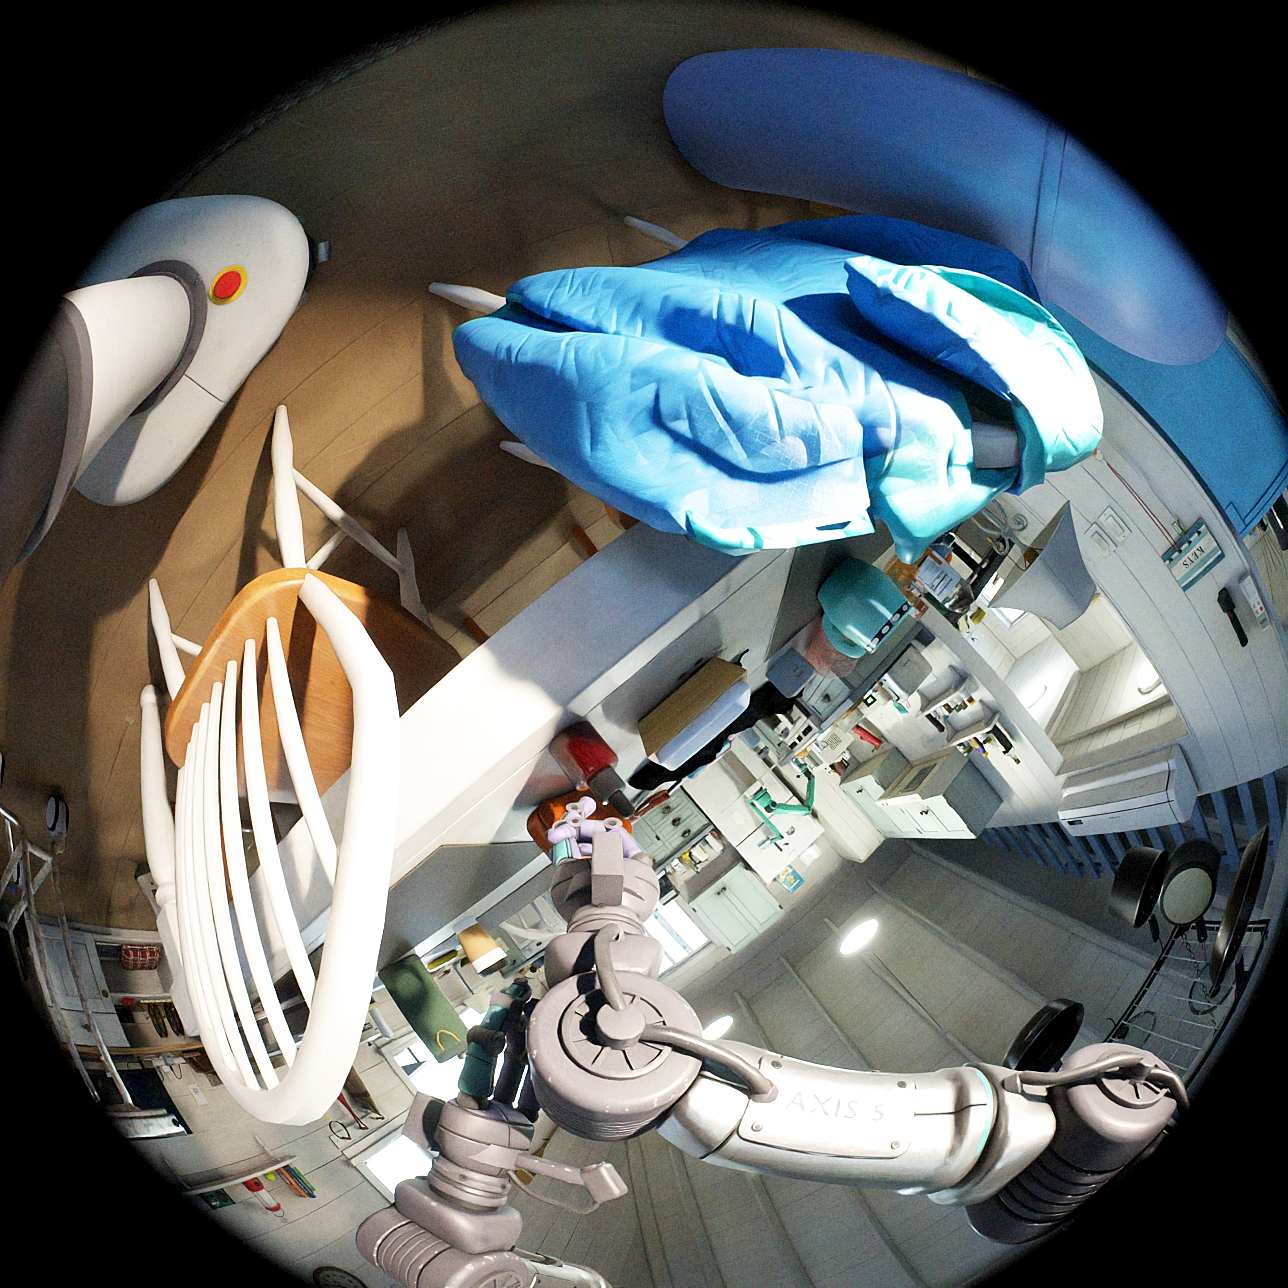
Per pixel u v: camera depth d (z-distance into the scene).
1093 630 1.779
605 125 0.306
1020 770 1.783
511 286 0.335
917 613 0.994
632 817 0.862
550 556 1.261
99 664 0.372
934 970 2.643
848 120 0.166
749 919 3.886
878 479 0.196
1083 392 0.153
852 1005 2.942
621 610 0.307
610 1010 0.108
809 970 3.690
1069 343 0.186
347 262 0.337
